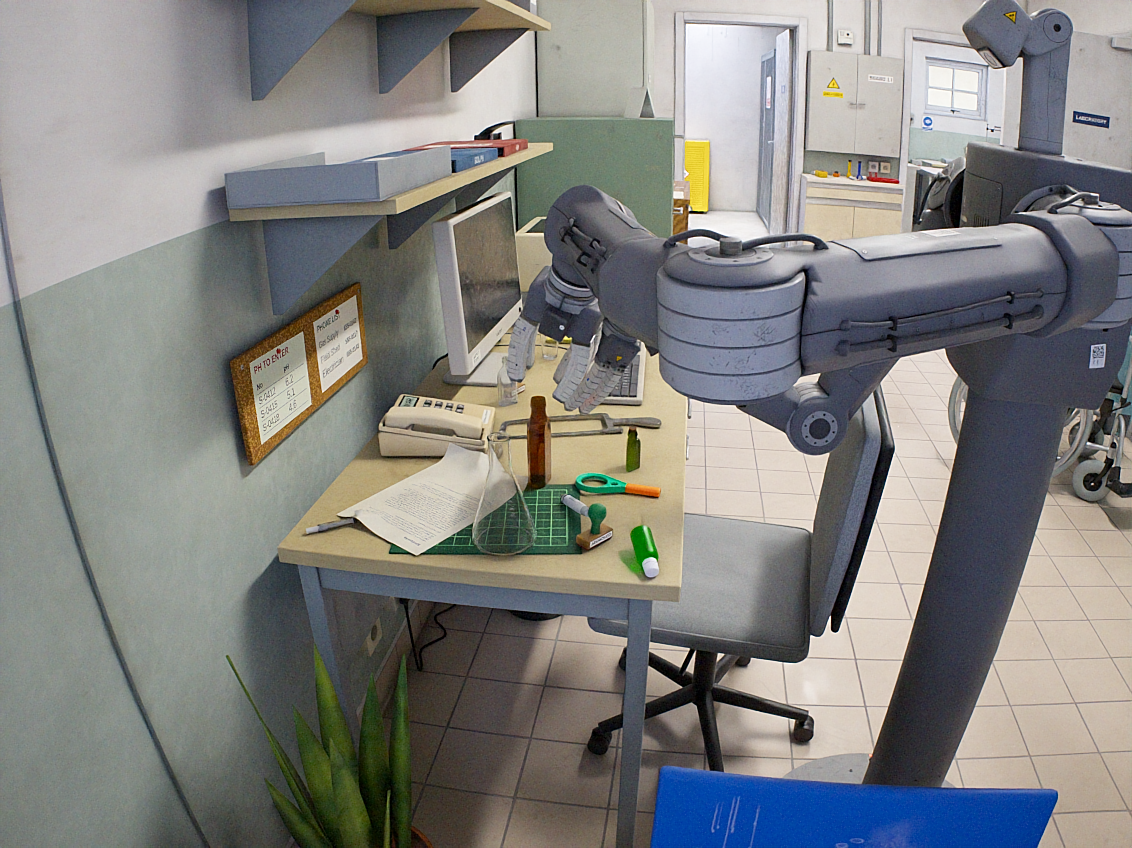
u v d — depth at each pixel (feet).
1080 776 4.812
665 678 6.360
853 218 18.367
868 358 1.812
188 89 3.116
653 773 5.389
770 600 4.888
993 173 2.612
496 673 6.463
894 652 6.467
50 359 2.475
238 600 3.905
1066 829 4.398
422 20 4.959
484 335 5.811
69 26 2.284
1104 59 11.287
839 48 17.610
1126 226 1.943
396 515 4.190
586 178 9.716
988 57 2.601
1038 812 1.933
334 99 4.624
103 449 2.814
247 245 3.819
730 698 5.640
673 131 9.779
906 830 2.052
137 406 3.027
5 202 2.151
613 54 10.448
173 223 3.165
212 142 3.381
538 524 4.095
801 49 17.749
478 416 5.214
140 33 2.698
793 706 5.591
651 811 5.056
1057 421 2.917
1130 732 5.121
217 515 3.696
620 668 6.497
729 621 4.707
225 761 3.711
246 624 3.987
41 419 2.445
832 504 4.593
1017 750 5.182
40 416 2.439
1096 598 6.847
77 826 2.511
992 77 26.612
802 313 1.678
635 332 1.953
